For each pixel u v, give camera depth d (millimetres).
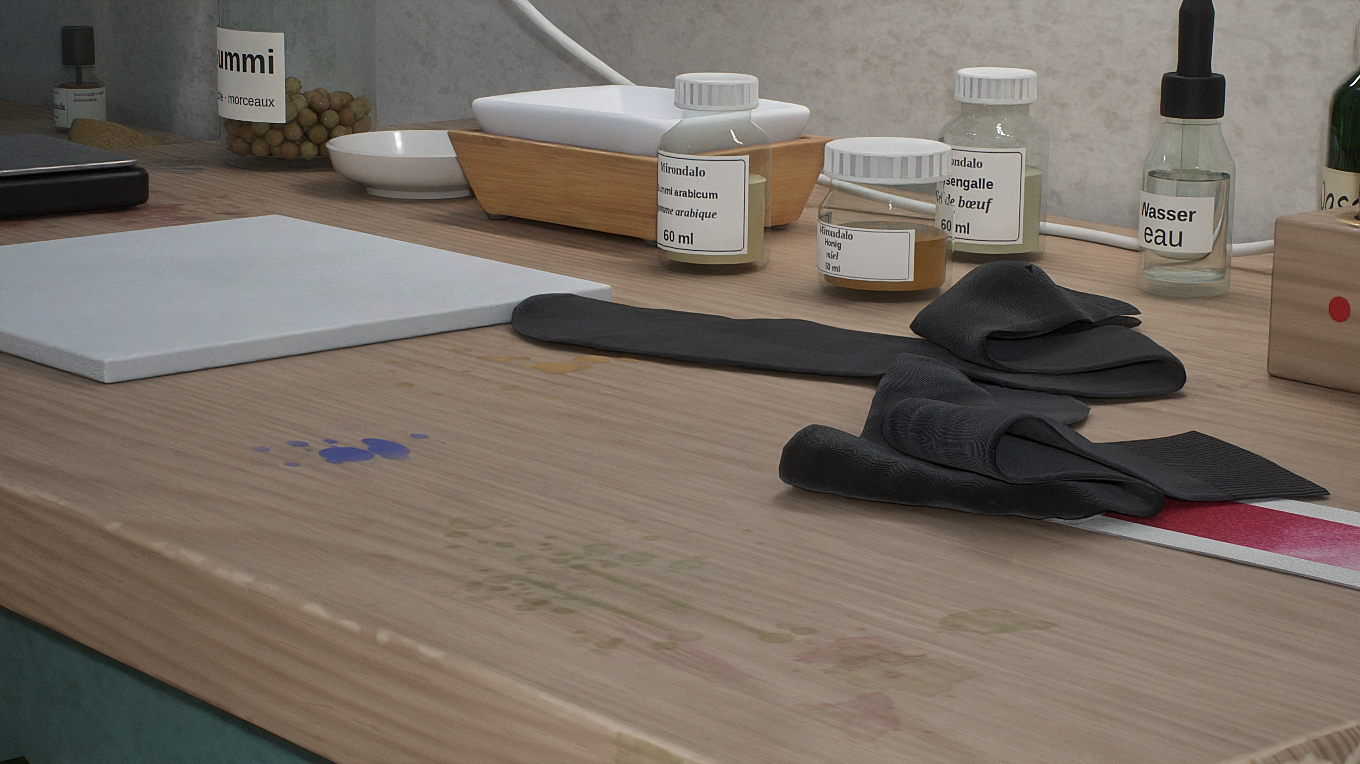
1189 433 819
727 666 616
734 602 662
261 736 732
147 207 1216
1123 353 893
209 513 734
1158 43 1194
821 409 858
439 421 837
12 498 762
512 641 631
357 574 681
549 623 645
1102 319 961
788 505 748
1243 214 1171
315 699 661
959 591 673
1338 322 887
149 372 888
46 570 752
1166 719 585
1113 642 636
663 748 568
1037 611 658
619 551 703
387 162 1231
